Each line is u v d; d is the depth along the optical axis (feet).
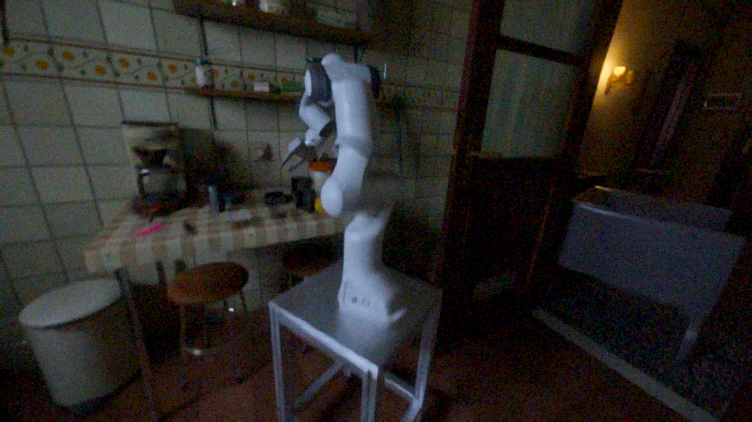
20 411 3.520
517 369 4.548
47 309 3.328
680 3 9.674
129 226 3.077
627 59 9.183
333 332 2.379
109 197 3.920
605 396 4.211
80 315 3.351
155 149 3.352
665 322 5.908
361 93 2.293
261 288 5.417
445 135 6.465
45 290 3.902
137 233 2.904
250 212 3.686
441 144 6.487
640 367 4.764
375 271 2.629
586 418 3.877
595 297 6.591
